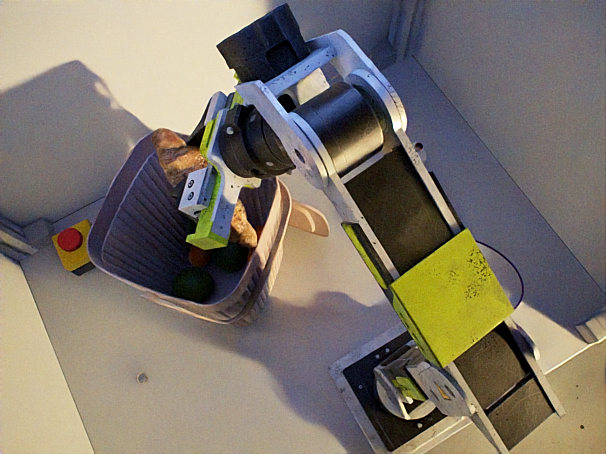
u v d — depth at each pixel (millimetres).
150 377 854
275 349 860
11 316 798
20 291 874
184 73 803
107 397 846
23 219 901
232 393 839
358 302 880
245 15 766
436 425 799
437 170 957
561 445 1584
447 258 351
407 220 345
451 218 351
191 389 844
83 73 700
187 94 848
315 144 315
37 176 826
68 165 843
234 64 370
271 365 851
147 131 875
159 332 878
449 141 976
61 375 852
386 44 1014
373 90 327
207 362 858
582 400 1625
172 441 819
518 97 810
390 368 583
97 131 811
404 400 660
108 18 648
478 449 1591
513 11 724
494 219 920
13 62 630
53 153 801
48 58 652
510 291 875
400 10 935
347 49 340
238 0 734
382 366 688
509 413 377
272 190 698
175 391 844
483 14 785
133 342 874
